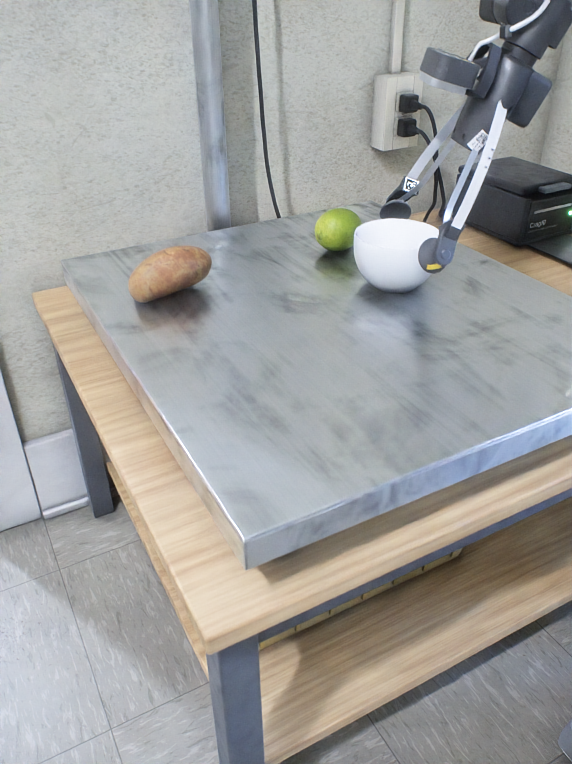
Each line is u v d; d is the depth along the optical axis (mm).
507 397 609
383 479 516
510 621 864
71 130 931
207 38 880
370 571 547
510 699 898
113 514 1203
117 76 926
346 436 563
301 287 813
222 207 1005
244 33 981
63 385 1055
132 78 937
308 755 839
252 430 571
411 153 1227
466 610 879
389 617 871
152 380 640
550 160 1371
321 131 1118
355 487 509
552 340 696
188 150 1024
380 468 527
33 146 918
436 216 1254
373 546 562
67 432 1147
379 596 900
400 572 604
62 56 883
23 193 940
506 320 735
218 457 541
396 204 851
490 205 1137
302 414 590
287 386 628
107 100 935
